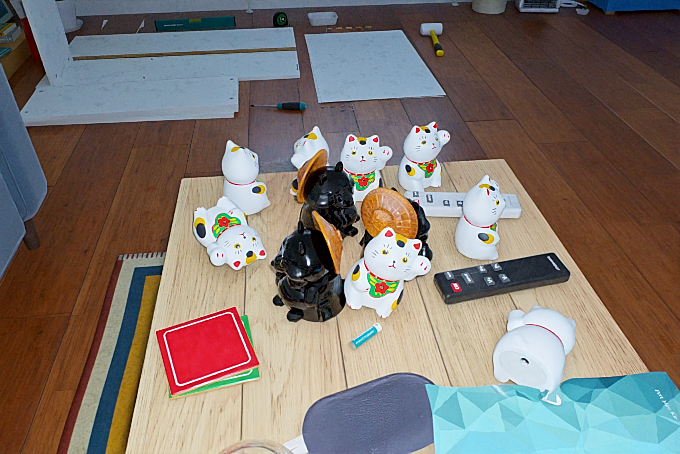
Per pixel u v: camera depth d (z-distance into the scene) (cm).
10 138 116.0
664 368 109.4
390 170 91.0
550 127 191.5
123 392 104.1
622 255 137.0
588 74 229.1
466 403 54.9
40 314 121.4
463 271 68.6
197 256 73.8
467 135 186.7
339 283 63.8
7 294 126.3
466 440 52.0
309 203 72.5
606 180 164.4
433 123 83.0
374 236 68.4
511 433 52.8
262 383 57.6
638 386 57.1
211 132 188.8
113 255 137.3
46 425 99.6
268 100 209.0
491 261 72.9
